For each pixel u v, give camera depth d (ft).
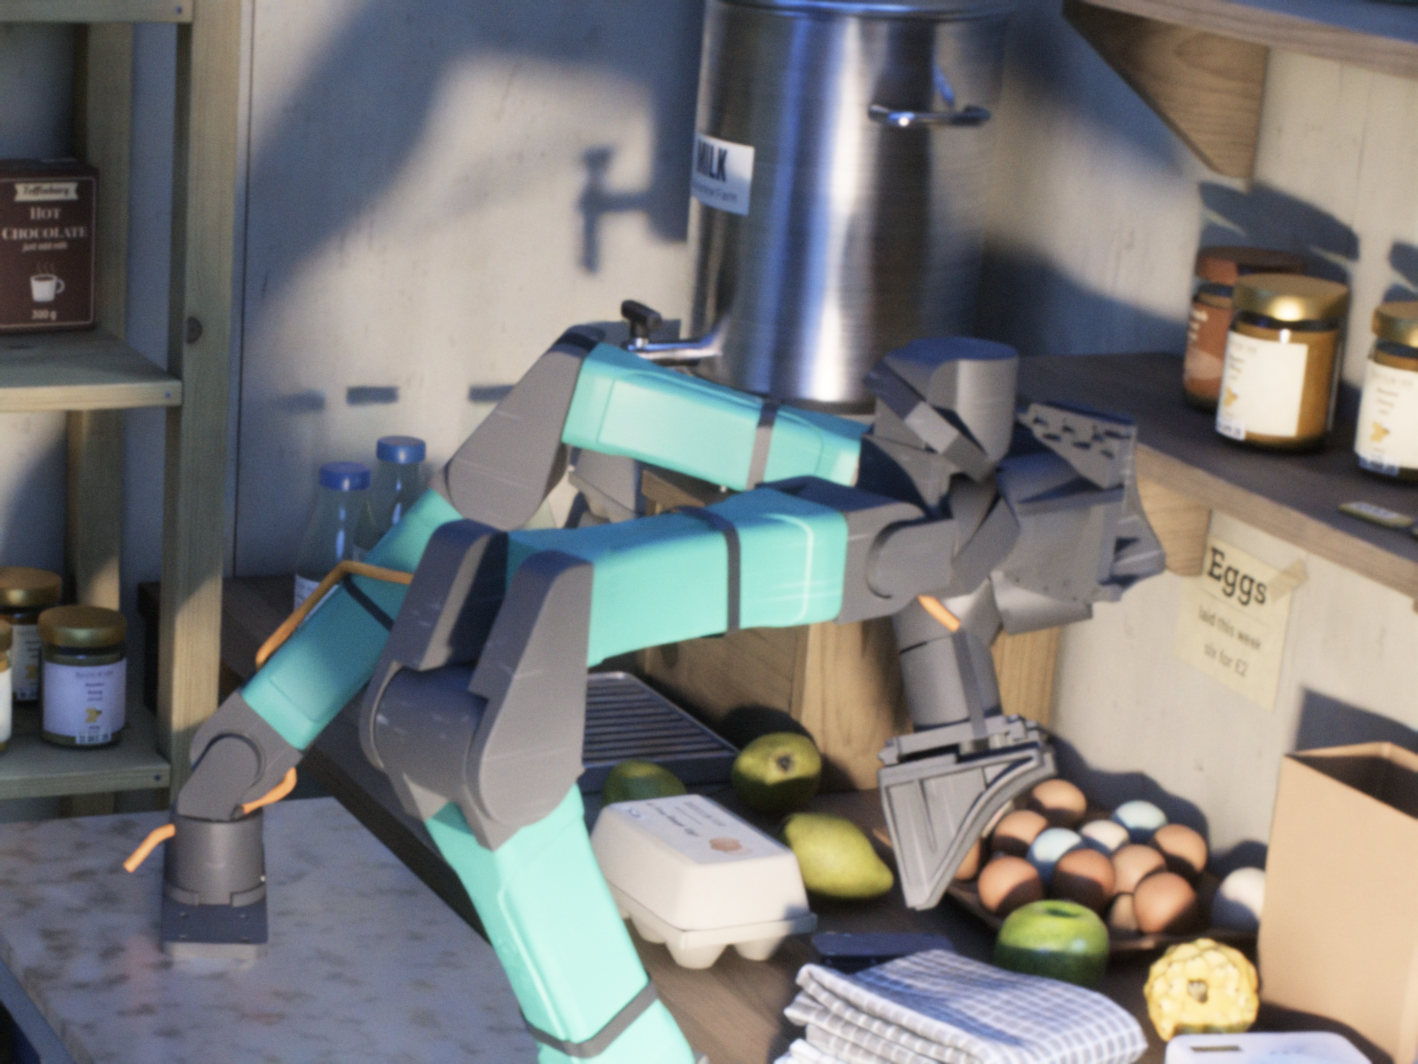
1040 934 7.649
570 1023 5.722
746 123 8.796
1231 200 8.387
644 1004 5.787
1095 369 8.417
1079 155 8.980
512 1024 7.336
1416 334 7.334
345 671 7.593
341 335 10.620
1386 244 7.858
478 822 5.414
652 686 9.838
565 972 5.663
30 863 8.093
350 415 10.712
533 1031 5.820
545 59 10.578
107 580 10.430
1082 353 9.033
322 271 10.534
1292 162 8.156
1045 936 7.645
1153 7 7.535
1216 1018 7.447
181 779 9.697
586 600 5.362
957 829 7.220
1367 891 7.394
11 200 9.664
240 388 10.565
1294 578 8.257
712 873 7.807
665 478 9.612
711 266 8.980
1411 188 7.764
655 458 7.300
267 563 10.767
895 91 8.654
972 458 5.920
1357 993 7.457
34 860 8.112
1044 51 9.097
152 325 10.396
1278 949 7.685
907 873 7.249
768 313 8.876
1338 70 7.973
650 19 10.659
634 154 10.779
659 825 8.043
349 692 7.614
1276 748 8.378
